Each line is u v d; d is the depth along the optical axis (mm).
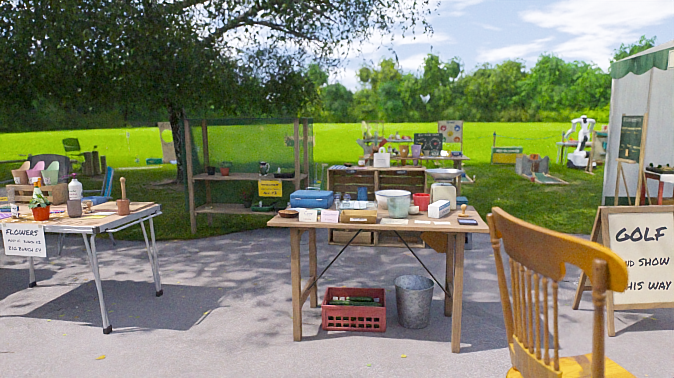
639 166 5380
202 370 2207
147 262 3912
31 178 3084
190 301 3058
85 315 2842
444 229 2196
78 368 2225
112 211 2860
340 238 4395
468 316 2784
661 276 2532
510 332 1417
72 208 2660
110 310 2917
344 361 2281
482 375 2139
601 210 2549
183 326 2685
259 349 2409
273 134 4945
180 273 3624
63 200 3146
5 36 6111
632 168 5991
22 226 2515
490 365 2225
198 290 3257
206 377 2146
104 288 3305
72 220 2606
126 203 2728
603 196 6075
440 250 2828
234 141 5038
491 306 2927
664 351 2322
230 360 2299
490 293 3145
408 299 2586
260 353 2367
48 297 3136
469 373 2158
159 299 3095
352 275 3544
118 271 3681
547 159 9337
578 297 2812
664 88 5762
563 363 1475
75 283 3410
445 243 2815
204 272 3644
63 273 3637
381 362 2268
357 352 2368
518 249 1189
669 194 5964
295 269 2419
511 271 1280
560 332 2556
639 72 5100
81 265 3840
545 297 1121
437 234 2814
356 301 2838
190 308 2944
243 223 5367
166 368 2226
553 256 1052
